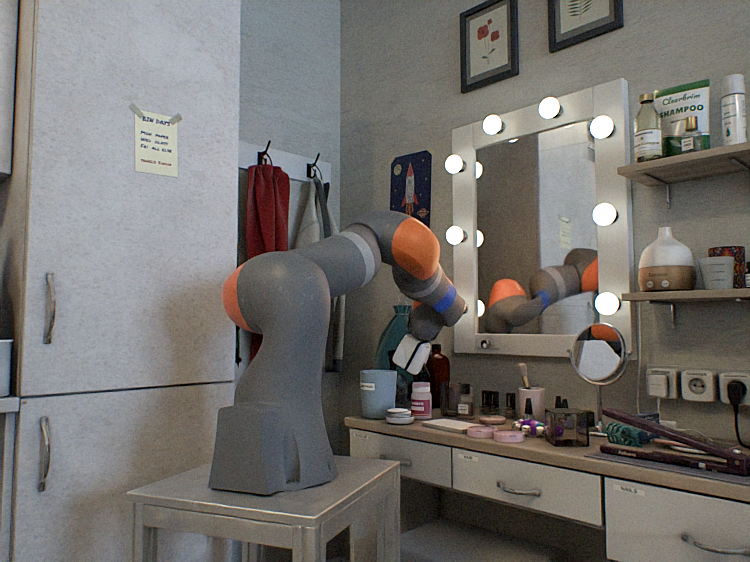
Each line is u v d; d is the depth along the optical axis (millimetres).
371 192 2406
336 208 2534
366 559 1777
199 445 1474
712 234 1483
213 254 1530
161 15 1466
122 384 1351
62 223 1280
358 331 2420
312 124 2465
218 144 1558
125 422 1351
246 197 2221
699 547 1034
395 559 1238
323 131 2506
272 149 2294
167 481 1118
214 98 1557
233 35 1608
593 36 1730
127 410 1355
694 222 1515
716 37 1500
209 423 1497
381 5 2420
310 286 1109
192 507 992
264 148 2268
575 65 1778
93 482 1296
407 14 2308
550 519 1725
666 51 1587
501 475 1368
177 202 1468
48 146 1269
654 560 1116
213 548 1486
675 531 1092
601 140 1669
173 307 1446
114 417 1334
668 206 1556
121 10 1396
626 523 1157
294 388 1104
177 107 1482
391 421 1642
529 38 1900
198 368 1484
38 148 1255
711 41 1508
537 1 1886
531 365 1834
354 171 2489
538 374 1815
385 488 1201
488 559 1450
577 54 1775
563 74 1806
